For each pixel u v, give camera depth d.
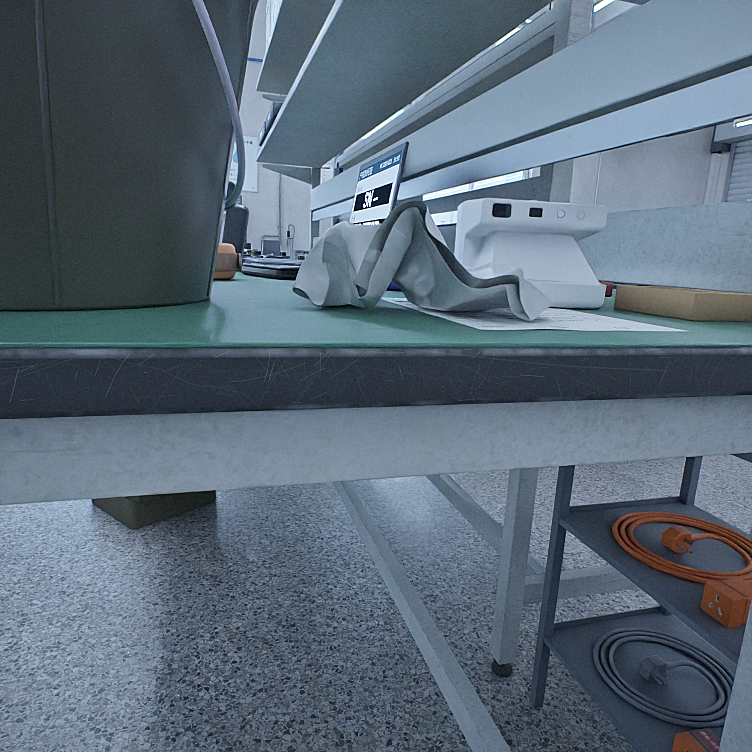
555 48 0.894
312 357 0.238
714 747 0.765
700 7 0.508
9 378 0.208
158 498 1.647
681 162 8.107
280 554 1.570
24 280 0.290
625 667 0.965
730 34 0.480
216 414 0.267
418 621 0.990
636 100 0.604
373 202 1.152
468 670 1.162
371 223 1.141
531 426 0.319
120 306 0.324
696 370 0.299
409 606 1.032
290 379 0.238
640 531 0.947
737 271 0.494
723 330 0.372
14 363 0.207
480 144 0.923
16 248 0.284
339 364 0.242
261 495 1.939
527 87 0.785
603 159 7.746
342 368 0.243
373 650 1.207
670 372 0.295
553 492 2.085
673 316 0.445
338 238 0.370
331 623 1.288
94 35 0.270
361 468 0.295
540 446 0.324
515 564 1.092
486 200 0.473
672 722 0.847
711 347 0.303
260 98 6.367
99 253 0.305
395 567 1.158
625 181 7.920
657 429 0.346
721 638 0.681
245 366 0.231
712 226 0.518
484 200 0.473
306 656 1.180
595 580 1.167
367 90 1.260
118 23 0.275
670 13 0.541
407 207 0.356
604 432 0.335
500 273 0.433
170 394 0.225
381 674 1.139
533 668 1.069
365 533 1.322
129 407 0.222
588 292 0.477
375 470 0.298
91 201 0.294
